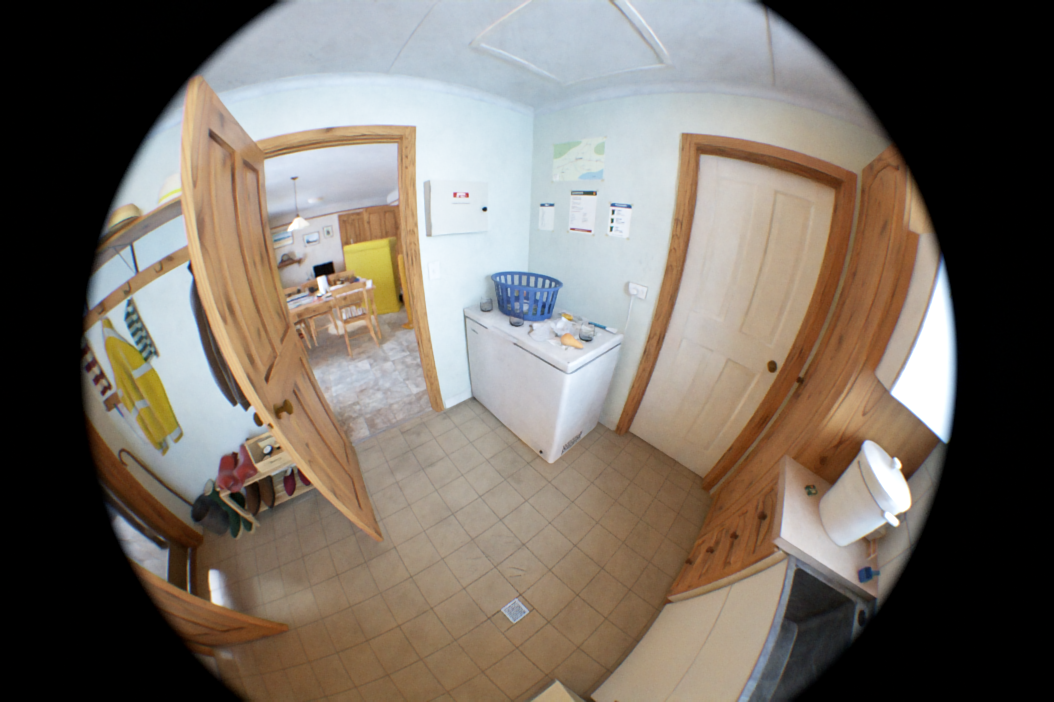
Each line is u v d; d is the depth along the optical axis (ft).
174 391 1.587
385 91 2.177
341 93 1.754
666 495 4.346
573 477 4.924
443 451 5.409
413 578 2.934
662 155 2.829
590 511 4.217
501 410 5.898
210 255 0.835
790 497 1.293
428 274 4.712
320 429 3.087
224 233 1.014
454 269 5.064
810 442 1.466
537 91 3.051
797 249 1.973
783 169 1.543
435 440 5.673
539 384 4.376
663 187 3.127
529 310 4.791
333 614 1.974
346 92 1.794
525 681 1.594
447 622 2.372
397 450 5.295
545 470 5.089
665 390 4.901
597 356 4.271
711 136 2.023
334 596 2.259
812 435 1.443
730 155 2.075
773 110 1.025
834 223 1.237
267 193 5.564
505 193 4.906
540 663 1.857
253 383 1.427
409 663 1.645
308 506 3.589
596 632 2.238
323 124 1.933
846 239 1.107
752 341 3.106
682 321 4.102
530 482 4.825
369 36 0.897
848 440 1.031
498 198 4.867
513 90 3.039
